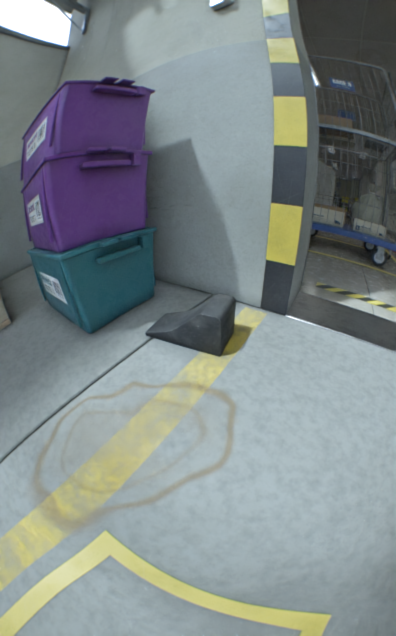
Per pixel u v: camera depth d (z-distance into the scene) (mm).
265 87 282
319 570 100
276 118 329
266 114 335
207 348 449
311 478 233
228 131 405
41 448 238
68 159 280
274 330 534
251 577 114
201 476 245
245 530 179
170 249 706
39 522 120
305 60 195
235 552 152
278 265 532
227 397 362
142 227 541
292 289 579
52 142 230
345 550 118
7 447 209
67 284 416
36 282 876
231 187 491
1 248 925
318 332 527
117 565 111
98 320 514
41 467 209
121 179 416
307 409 335
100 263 436
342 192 15226
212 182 508
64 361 419
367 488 197
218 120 396
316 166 487
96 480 220
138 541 155
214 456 272
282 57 176
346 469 233
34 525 109
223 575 120
